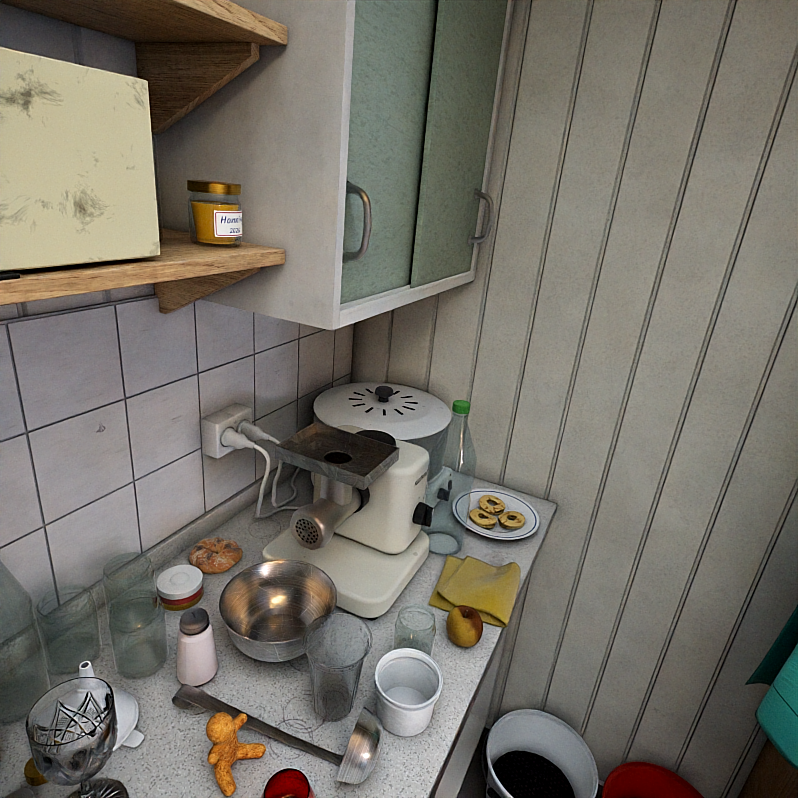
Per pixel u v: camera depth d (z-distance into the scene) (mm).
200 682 784
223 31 618
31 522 765
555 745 1525
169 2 520
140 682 786
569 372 1234
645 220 1076
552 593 1431
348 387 1333
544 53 1066
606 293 1149
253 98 704
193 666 772
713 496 1178
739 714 1303
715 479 1165
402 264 964
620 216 1093
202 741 716
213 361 1007
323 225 715
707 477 1171
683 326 1103
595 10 1008
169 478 981
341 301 812
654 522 1252
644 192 1062
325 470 856
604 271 1137
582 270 1156
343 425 1097
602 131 1062
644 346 1147
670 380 1145
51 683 772
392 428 1151
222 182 712
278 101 689
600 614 1387
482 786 1580
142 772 673
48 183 463
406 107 841
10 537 743
